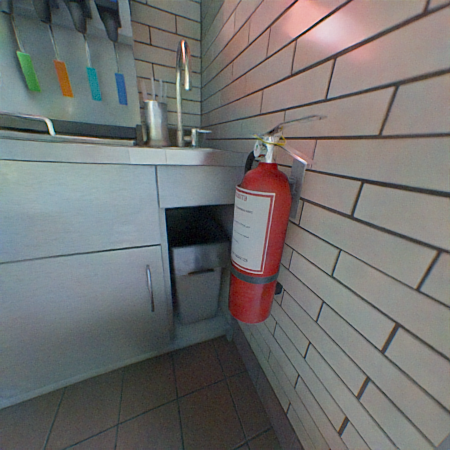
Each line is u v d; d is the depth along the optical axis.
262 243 0.424
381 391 0.336
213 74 0.894
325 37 0.364
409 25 0.258
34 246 0.501
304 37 0.407
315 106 0.396
